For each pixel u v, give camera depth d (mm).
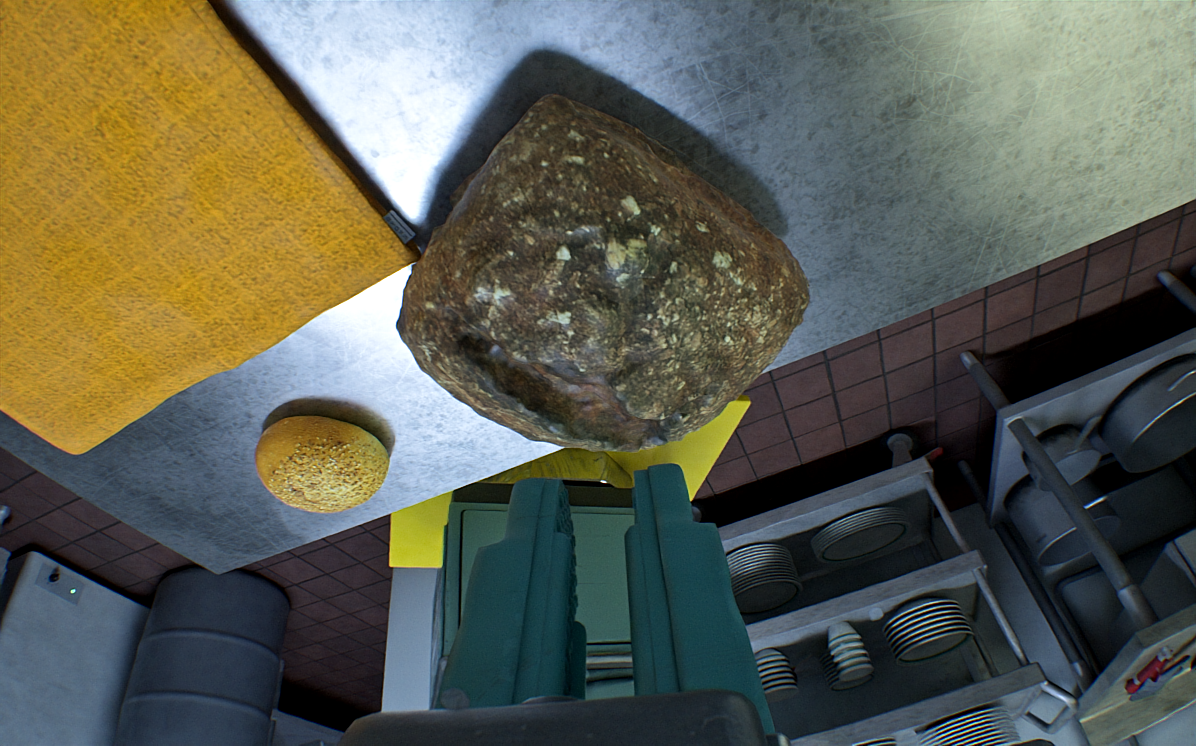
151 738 1616
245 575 2072
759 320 251
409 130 249
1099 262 1572
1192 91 270
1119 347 1846
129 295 267
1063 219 321
